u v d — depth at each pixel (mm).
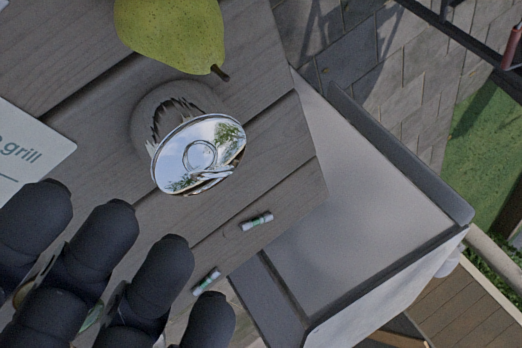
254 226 598
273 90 439
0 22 257
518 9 2251
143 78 340
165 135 319
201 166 350
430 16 1227
